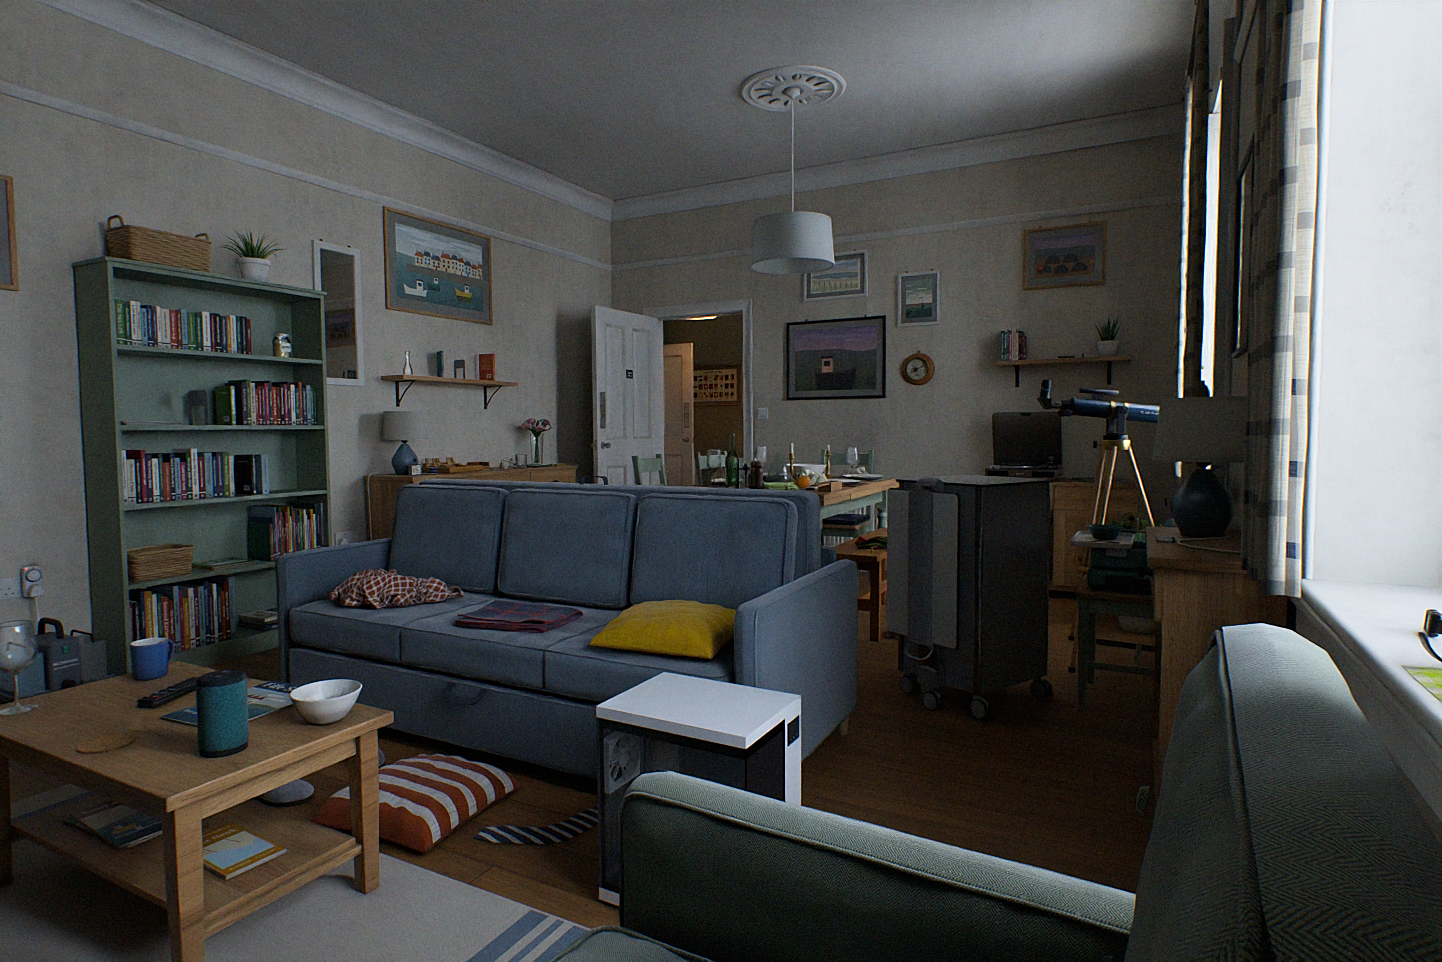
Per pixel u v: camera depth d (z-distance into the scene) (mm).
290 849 1794
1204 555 1870
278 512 4027
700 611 2367
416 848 2022
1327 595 1453
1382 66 1510
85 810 1965
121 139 3599
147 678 2118
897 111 4879
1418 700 908
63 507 3433
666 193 6513
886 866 909
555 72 4313
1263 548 1408
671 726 1696
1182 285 4036
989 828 2151
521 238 5892
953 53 4125
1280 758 407
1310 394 1595
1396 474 1532
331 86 4412
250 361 4000
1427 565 1518
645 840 1075
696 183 6288
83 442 3493
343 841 1828
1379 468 1544
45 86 3346
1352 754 419
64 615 3445
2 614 3256
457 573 3154
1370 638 1160
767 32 3893
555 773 2513
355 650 2805
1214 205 4104
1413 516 1524
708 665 2199
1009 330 5292
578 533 2907
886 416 5857
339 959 1628
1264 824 341
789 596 2281
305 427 4113
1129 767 2528
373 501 4723
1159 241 4978
